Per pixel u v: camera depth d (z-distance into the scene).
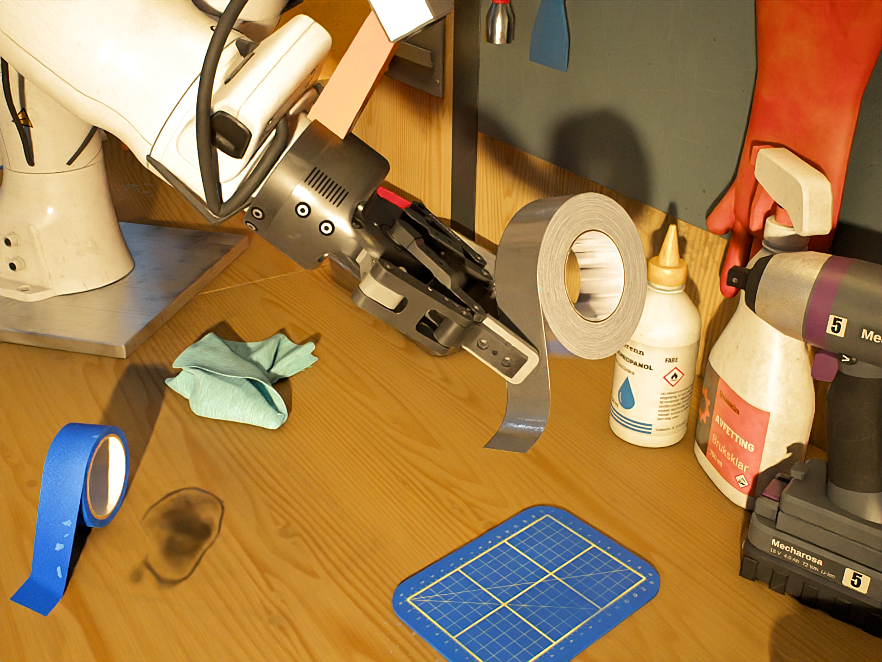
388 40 0.457
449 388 0.986
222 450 0.884
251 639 0.680
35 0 0.470
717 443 0.829
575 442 0.902
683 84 0.921
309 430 0.915
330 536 0.780
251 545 0.769
